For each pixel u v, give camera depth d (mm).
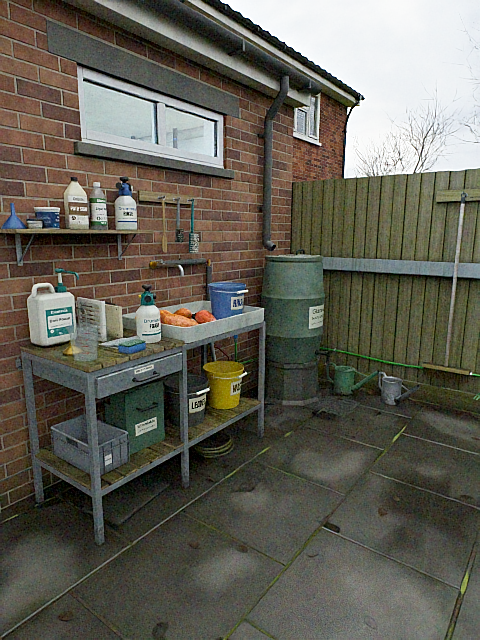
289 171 3868
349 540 1942
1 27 1868
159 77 2579
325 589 1669
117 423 2134
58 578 1715
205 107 2935
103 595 1637
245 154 3333
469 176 3091
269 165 3450
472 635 1481
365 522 2057
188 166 2813
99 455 1924
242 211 3390
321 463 2580
